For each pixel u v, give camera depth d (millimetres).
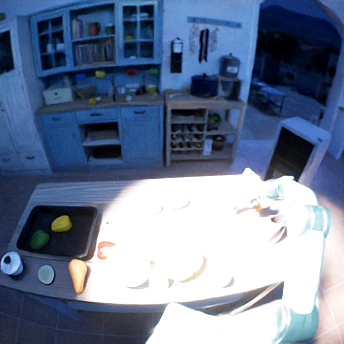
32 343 805
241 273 626
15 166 2180
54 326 971
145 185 991
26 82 1606
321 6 1694
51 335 907
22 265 551
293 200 446
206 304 1044
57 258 634
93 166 2410
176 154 2533
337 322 910
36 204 842
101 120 2051
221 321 396
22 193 2038
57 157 2264
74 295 531
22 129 1896
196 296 563
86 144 2239
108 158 2501
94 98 2103
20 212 1800
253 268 638
